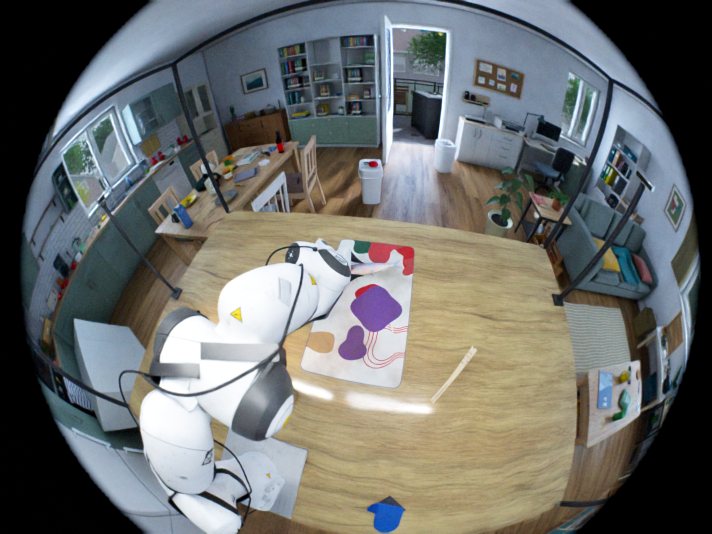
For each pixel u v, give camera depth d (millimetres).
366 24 1950
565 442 384
